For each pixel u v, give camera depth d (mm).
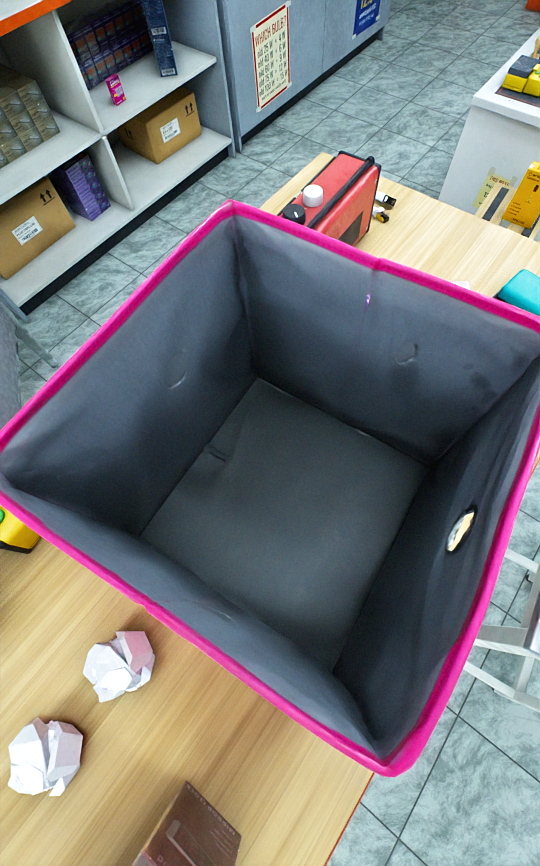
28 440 255
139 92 1759
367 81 2576
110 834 368
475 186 1612
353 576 443
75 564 472
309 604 434
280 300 385
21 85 1475
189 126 2117
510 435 260
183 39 1909
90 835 369
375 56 2705
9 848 367
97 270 1938
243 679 180
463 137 1509
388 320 328
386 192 736
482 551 215
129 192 2014
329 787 377
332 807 371
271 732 397
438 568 267
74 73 1455
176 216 2085
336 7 2247
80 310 1833
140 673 406
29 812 377
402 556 381
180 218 2077
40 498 290
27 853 365
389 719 201
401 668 232
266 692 178
